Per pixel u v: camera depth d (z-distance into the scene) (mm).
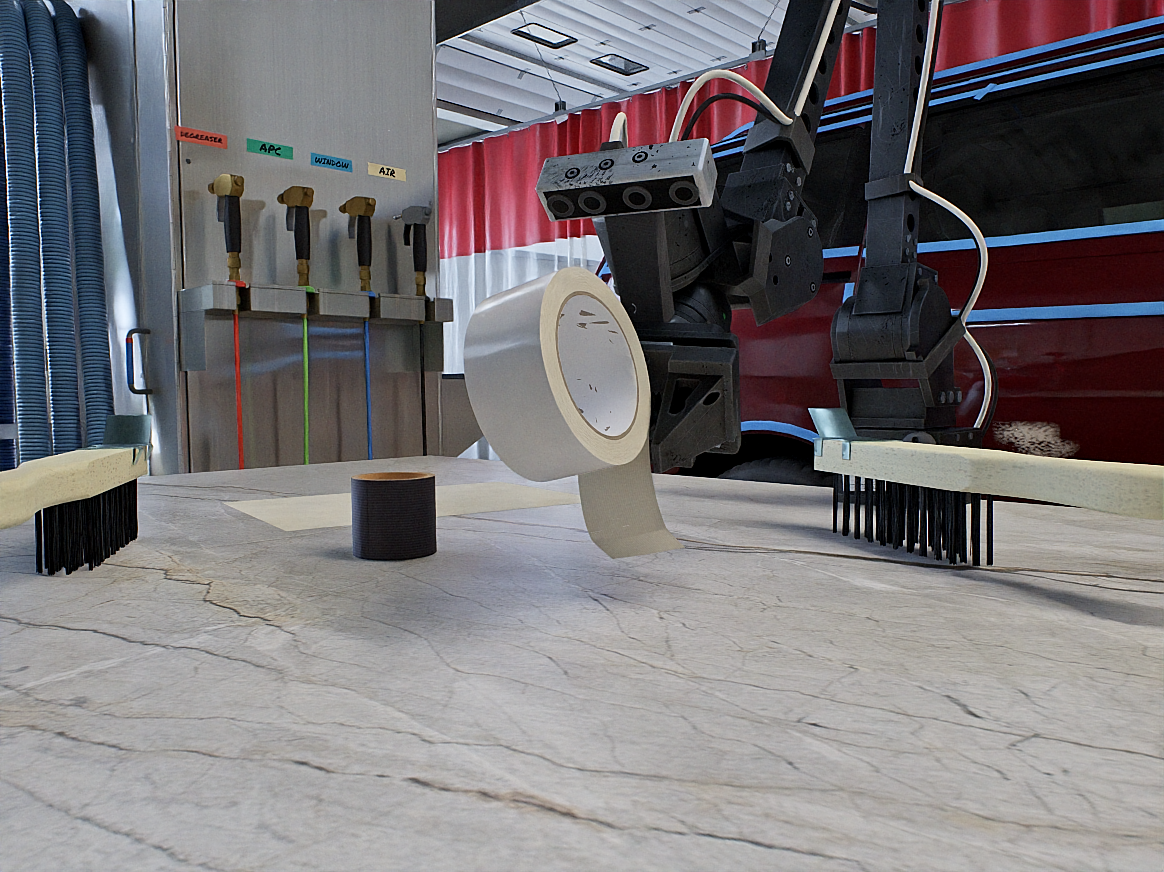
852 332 775
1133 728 283
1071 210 3429
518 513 771
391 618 426
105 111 1752
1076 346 1901
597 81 9497
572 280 417
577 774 253
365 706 309
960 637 385
